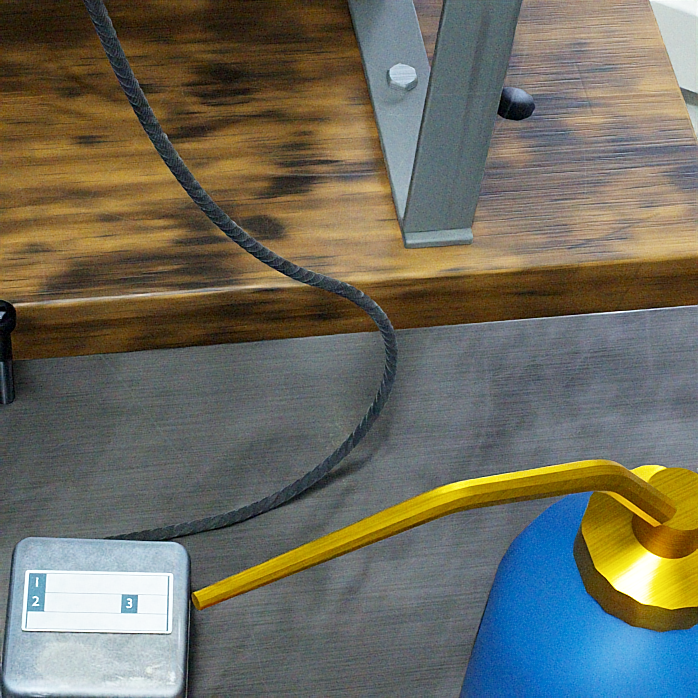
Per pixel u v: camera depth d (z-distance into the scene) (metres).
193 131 0.728
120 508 0.636
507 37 0.633
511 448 0.663
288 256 0.700
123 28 0.754
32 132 0.721
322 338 0.681
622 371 0.685
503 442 0.664
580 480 0.458
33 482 0.639
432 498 0.431
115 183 0.711
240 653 0.612
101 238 0.697
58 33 0.750
